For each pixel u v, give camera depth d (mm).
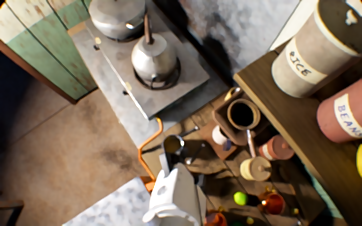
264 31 556
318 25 253
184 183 297
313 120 381
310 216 746
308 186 785
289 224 739
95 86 1716
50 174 1542
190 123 866
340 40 234
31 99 1751
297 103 392
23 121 1682
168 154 333
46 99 1752
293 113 385
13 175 1527
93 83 1665
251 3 531
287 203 773
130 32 821
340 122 320
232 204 764
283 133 382
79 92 1641
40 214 1438
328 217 801
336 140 358
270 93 398
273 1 464
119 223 707
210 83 926
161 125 799
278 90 400
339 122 323
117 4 763
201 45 953
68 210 1459
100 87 913
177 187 276
